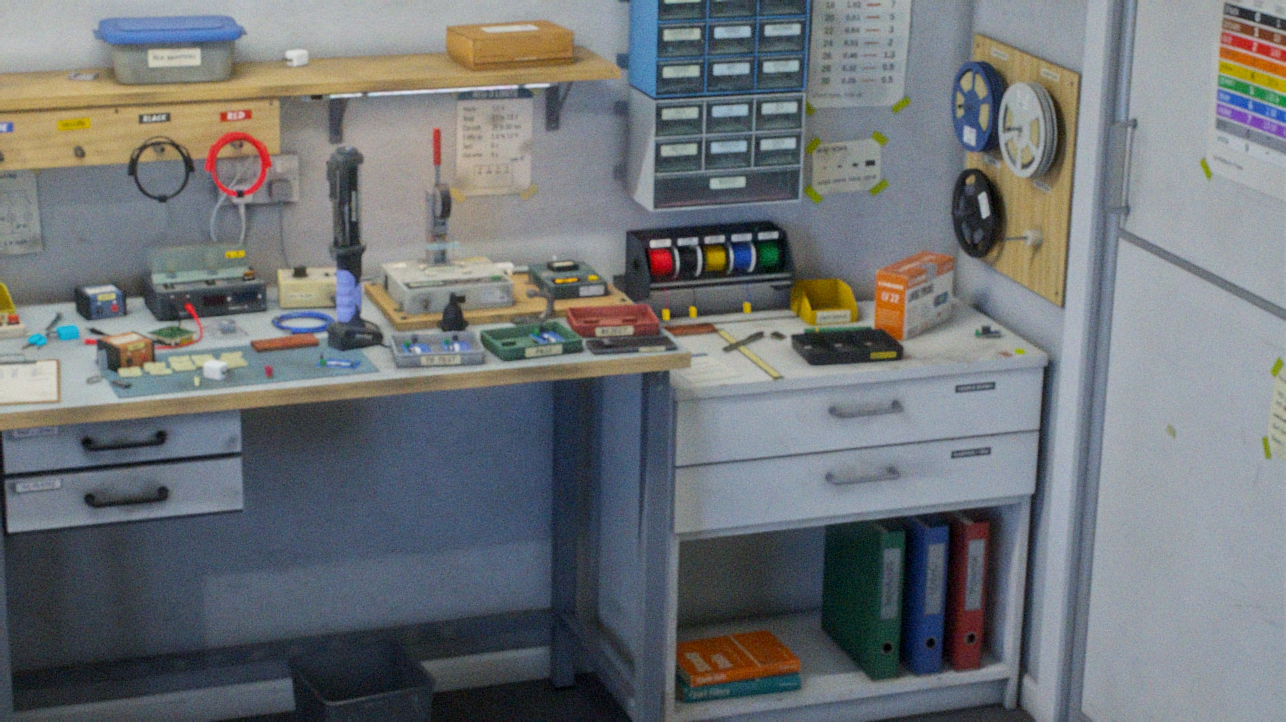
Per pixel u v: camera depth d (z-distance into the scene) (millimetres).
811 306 5149
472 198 4881
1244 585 4386
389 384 4265
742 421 4717
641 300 4949
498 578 5135
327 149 4757
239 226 4744
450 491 5044
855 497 4845
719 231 5068
